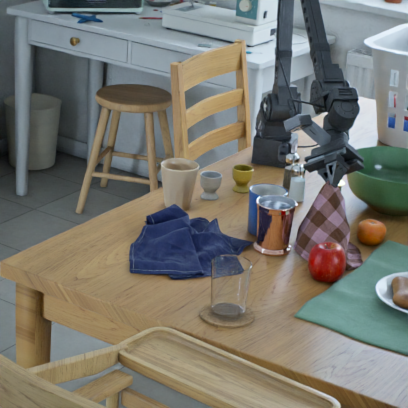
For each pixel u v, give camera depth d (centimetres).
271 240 245.5
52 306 236.0
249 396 194.7
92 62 489.1
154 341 210.2
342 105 246.8
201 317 218.4
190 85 333.8
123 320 220.9
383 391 197.6
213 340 210.7
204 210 267.3
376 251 251.3
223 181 285.3
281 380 198.2
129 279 231.6
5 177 488.1
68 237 248.4
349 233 246.7
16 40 447.9
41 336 240.8
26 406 162.0
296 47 413.2
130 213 262.9
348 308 225.6
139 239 249.3
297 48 411.9
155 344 209.2
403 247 254.3
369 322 220.6
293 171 273.0
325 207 245.3
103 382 198.5
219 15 417.9
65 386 337.7
